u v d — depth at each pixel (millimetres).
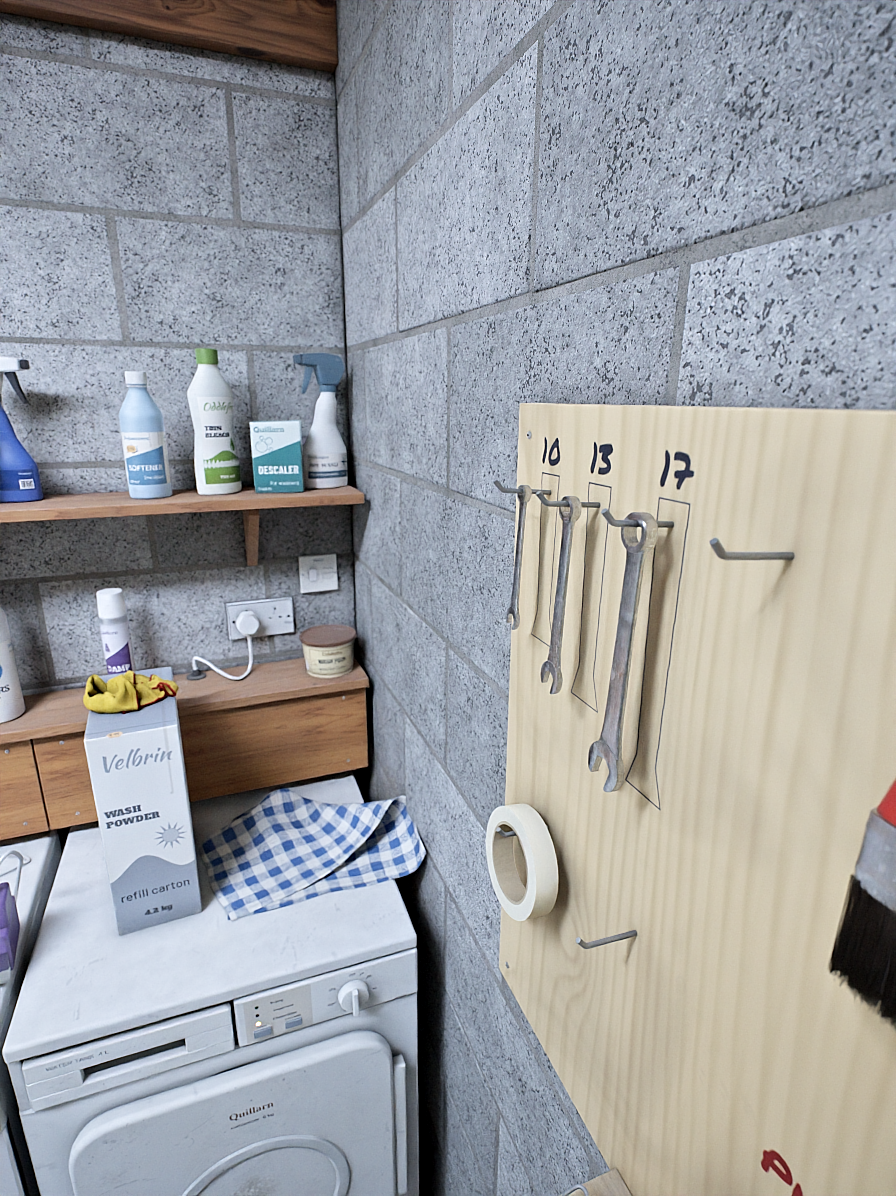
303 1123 1055
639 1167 579
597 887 598
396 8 904
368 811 1291
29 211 1126
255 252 1268
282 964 1011
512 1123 922
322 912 1114
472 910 991
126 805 1007
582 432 545
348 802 1416
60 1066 909
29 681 1332
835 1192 381
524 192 633
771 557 356
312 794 1444
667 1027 519
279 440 1255
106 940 1054
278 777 1426
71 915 1104
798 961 389
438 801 1093
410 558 1100
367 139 1088
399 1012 1108
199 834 1310
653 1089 546
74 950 1035
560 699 627
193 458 1329
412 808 1251
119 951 1033
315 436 1318
